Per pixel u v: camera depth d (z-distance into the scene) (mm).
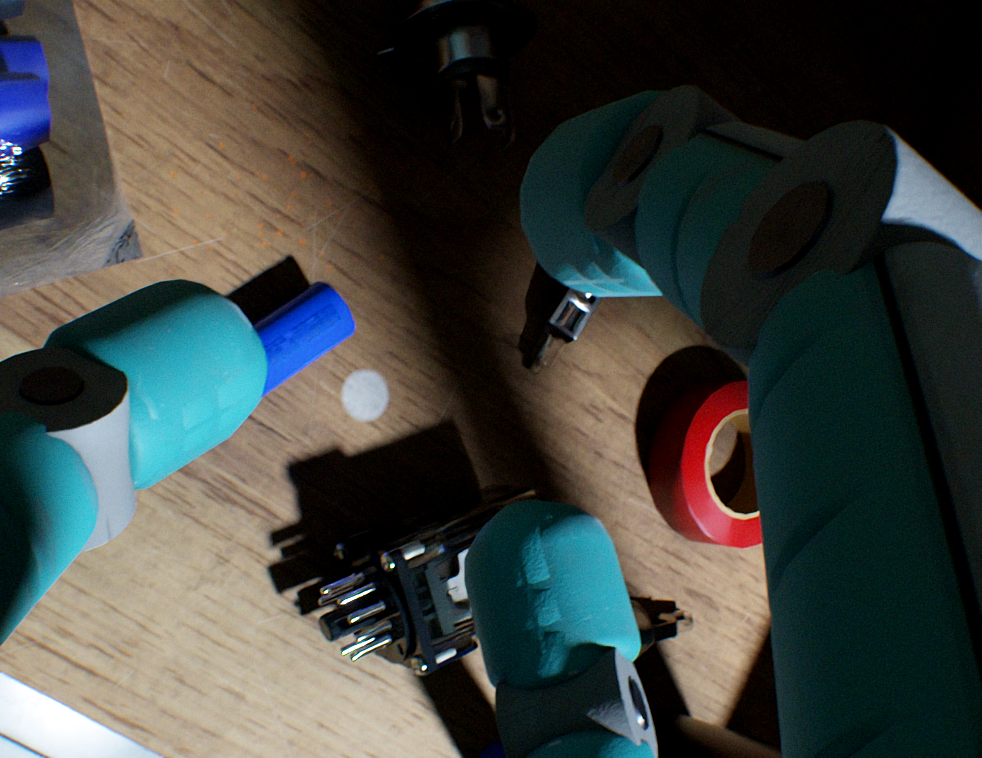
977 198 440
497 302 372
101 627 307
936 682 56
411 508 356
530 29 345
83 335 152
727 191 104
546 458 381
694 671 412
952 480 64
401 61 352
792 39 442
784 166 97
